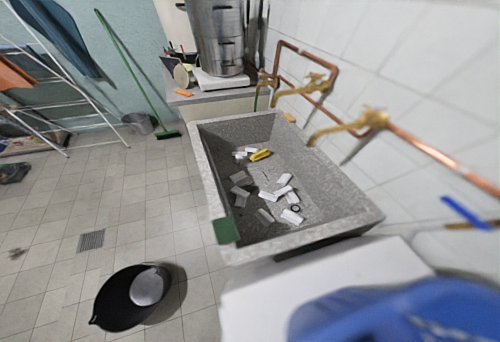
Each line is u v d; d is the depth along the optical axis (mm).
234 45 781
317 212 835
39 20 1039
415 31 327
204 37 739
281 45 746
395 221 514
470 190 332
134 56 1414
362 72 452
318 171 741
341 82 523
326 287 401
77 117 1641
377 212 541
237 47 798
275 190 918
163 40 1367
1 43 1142
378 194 538
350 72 484
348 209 637
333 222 517
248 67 1204
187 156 1740
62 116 1721
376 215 534
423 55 328
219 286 1014
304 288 399
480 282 368
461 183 341
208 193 581
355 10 415
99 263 1087
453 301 256
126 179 1536
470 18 264
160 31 1310
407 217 473
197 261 1101
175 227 1248
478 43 265
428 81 335
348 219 524
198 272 1061
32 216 1292
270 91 993
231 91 962
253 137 1094
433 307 291
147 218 1292
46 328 886
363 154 539
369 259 442
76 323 900
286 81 770
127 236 1202
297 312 340
